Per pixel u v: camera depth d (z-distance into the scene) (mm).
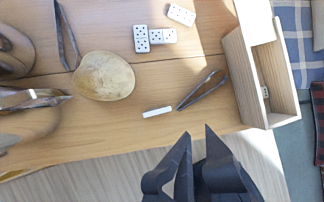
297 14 548
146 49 204
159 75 215
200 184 312
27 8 190
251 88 189
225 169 63
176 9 207
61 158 202
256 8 181
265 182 357
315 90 551
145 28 202
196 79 222
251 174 351
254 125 204
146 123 215
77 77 144
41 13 192
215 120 228
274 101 221
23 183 289
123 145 212
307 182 592
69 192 300
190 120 223
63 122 201
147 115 191
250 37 182
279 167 361
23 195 289
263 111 183
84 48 201
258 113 190
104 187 309
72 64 200
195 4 218
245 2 179
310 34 562
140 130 214
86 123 205
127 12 206
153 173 99
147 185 94
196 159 332
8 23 188
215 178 64
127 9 206
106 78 150
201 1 219
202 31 221
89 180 305
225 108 229
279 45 187
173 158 112
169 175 101
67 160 203
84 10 199
